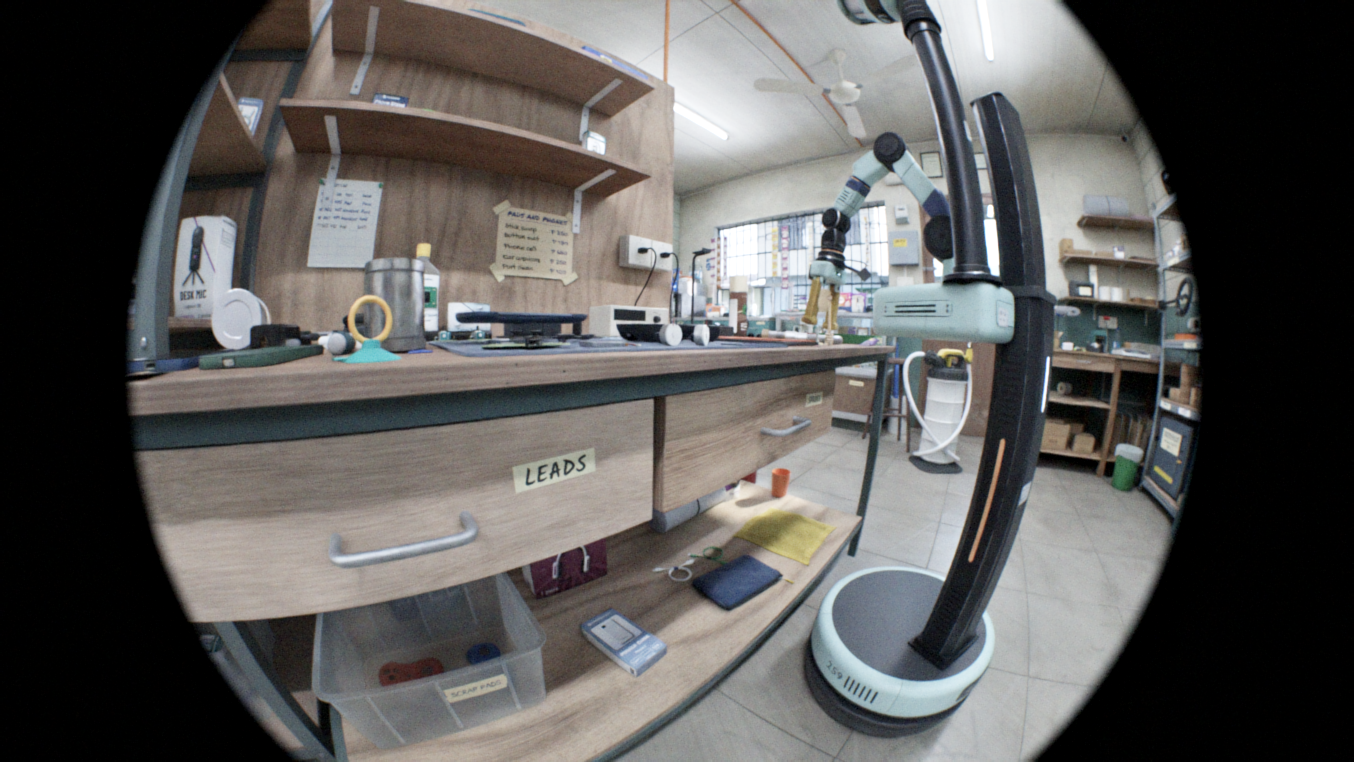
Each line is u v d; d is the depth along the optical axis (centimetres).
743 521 108.8
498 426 24.3
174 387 6.8
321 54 36.0
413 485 19.9
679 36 169.5
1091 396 145.1
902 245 263.2
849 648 48.9
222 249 28.7
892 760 32.0
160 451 6.5
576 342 44.5
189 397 7.6
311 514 14.7
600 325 87.6
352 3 28.2
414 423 19.8
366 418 17.5
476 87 65.3
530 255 83.1
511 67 64.9
